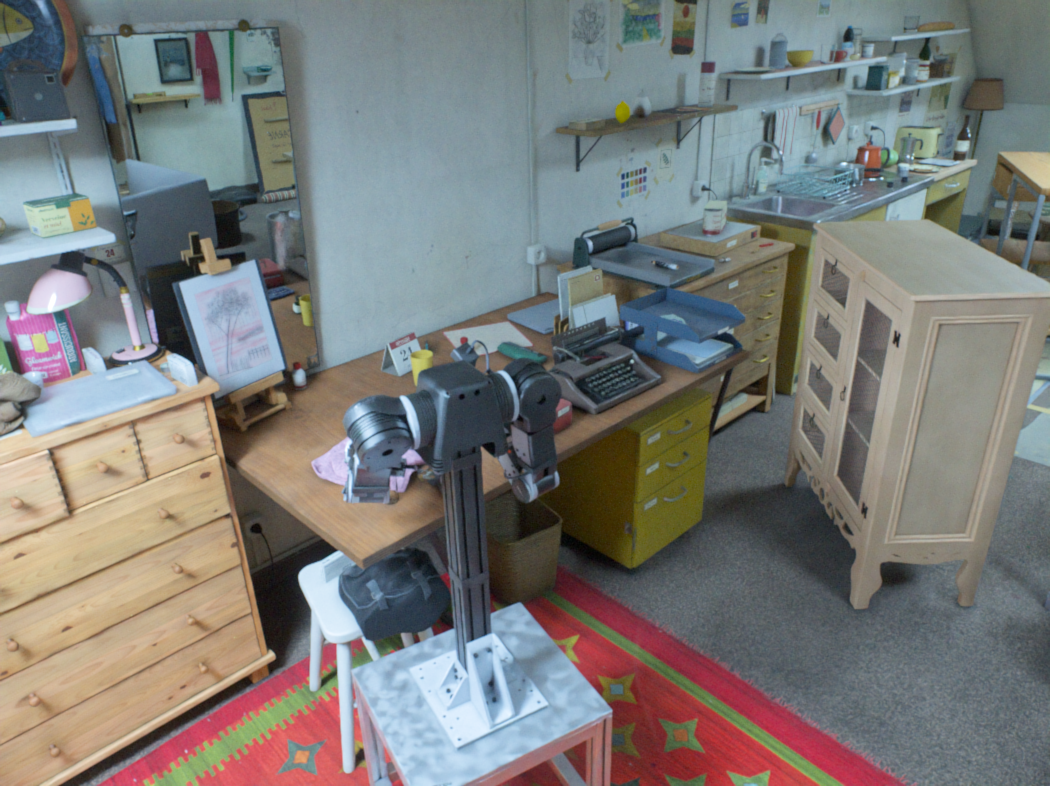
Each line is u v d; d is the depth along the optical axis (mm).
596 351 2605
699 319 2758
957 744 2171
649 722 2260
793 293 3898
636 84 3436
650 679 2407
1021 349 2255
